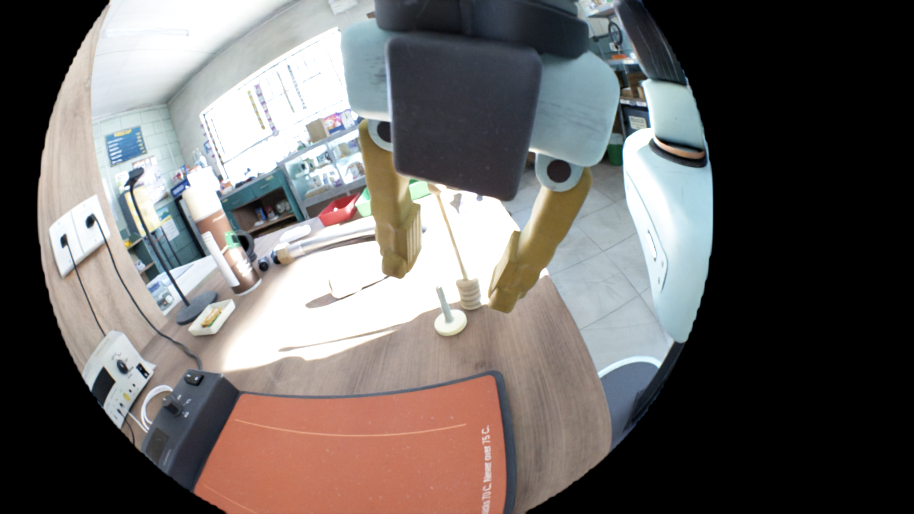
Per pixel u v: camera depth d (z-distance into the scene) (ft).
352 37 0.233
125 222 7.017
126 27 3.119
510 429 0.299
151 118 8.989
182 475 0.182
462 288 0.656
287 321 0.966
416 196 1.731
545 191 0.307
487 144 0.175
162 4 3.622
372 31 0.224
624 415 0.695
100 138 5.935
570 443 0.203
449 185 0.215
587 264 3.437
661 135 0.424
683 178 0.266
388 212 0.453
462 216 1.241
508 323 0.570
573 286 3.240
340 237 1.482
